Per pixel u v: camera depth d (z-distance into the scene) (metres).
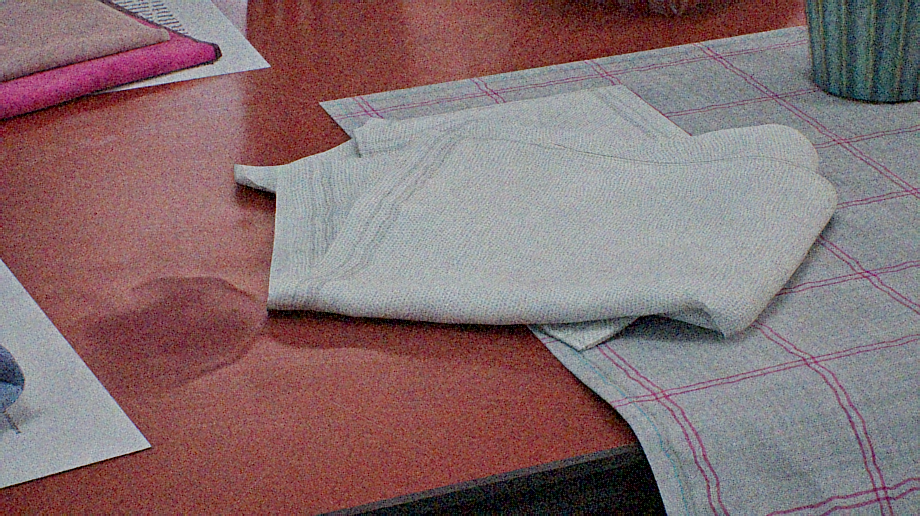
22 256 0.933
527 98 1.084
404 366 0.835
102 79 1.101
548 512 0.769
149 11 1.220
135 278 0.911
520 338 0.854
